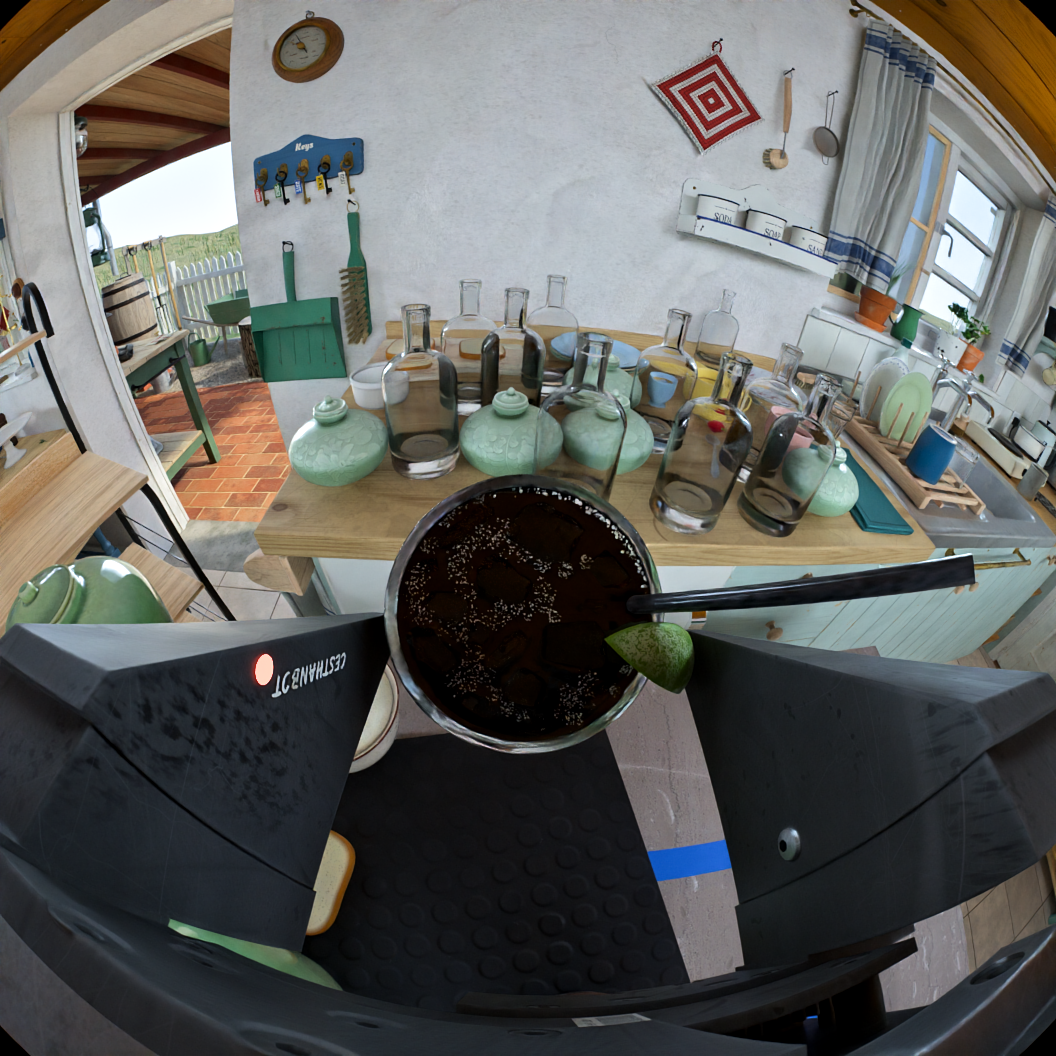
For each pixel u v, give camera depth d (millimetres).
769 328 841
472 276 774
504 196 657
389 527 406
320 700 69
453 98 504
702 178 614
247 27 291
